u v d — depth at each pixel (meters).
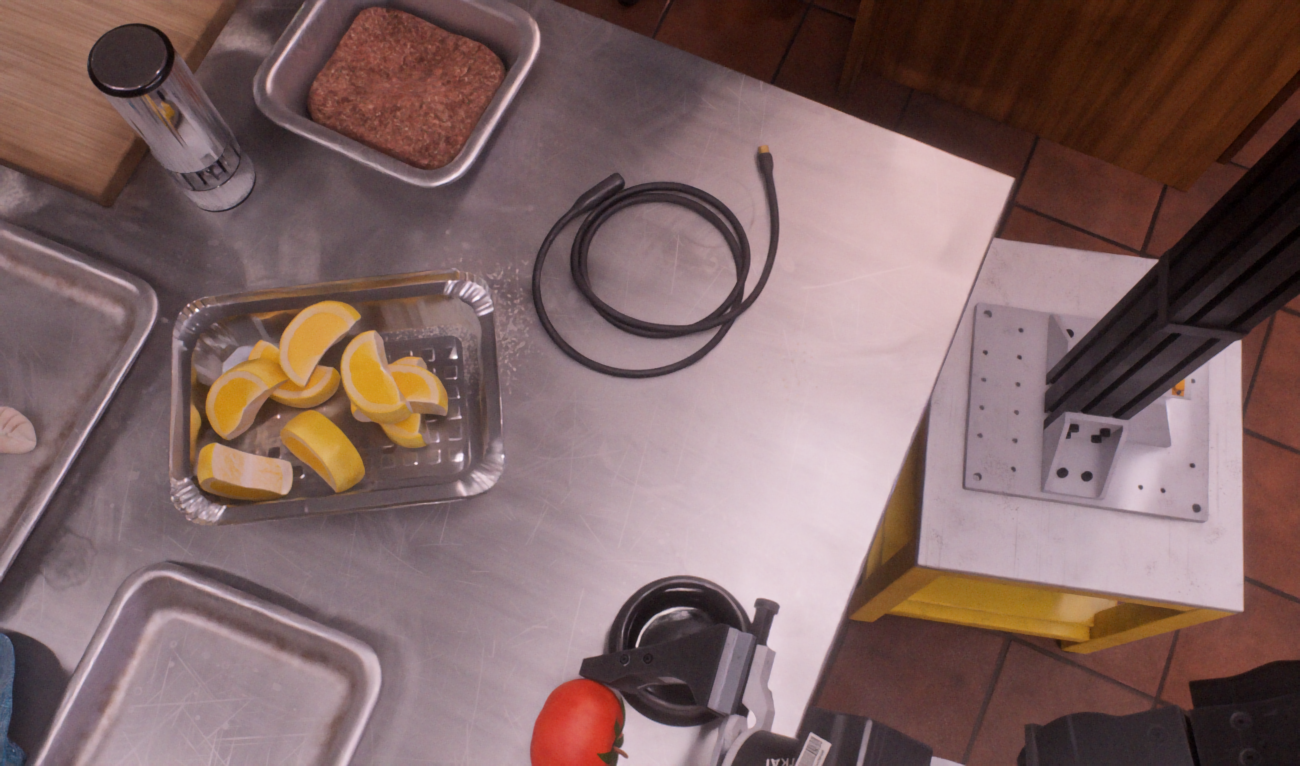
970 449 1.201
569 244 0.891
